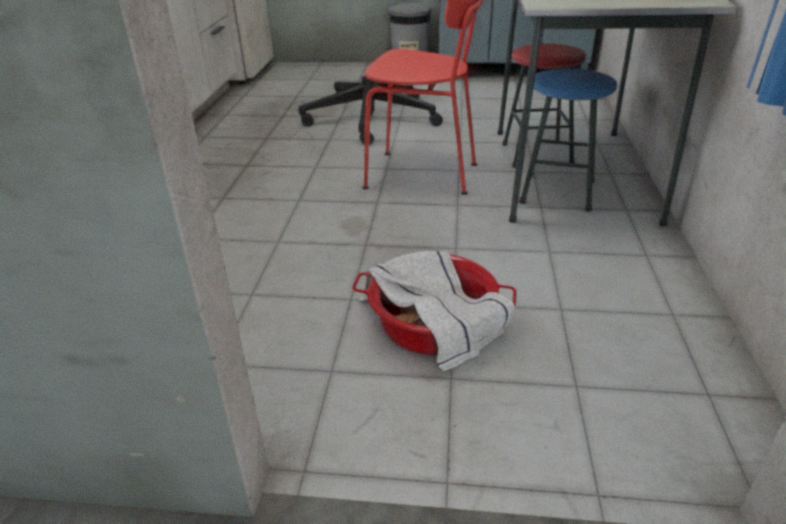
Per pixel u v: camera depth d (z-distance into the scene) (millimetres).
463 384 1561
